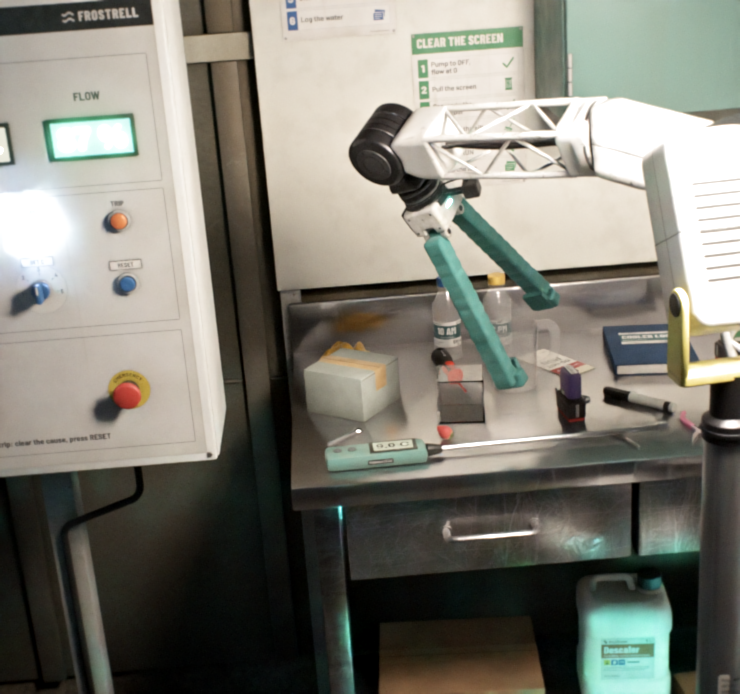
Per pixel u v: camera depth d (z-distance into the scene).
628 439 1.926
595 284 2.406
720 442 1.318
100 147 1.630
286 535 2.651
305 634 2.739
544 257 2.419
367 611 2.727
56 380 1.745
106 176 1.649
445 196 1.791
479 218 1.880
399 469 1.895
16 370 1.737
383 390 2.112
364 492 1.866
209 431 1.785
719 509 1.348
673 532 1.944
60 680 2.725
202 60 2.277
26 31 1.579
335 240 2.385
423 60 2.273
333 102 2.293
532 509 1.916
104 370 1.744
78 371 1.742
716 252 1.280
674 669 2.488
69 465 1.792
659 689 2.346
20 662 2.725
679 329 1.274
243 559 2.665
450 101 2.302
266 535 2.627
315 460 1.946
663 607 2.297
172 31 1.655
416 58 2.271
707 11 1.995
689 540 1.950
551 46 2.112
